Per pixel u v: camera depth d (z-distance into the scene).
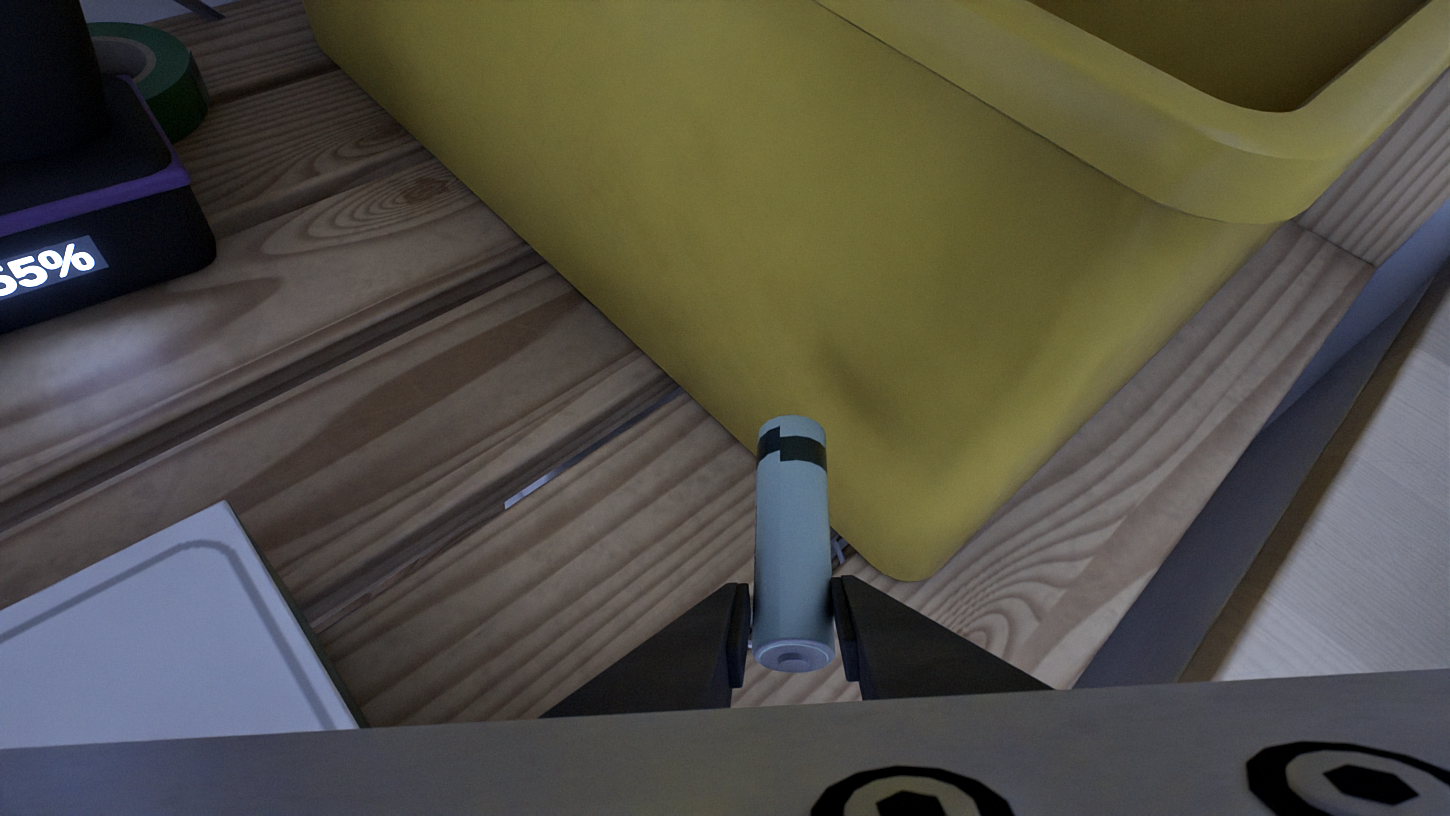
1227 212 0.103
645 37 0.175
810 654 0.137
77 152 0.222
